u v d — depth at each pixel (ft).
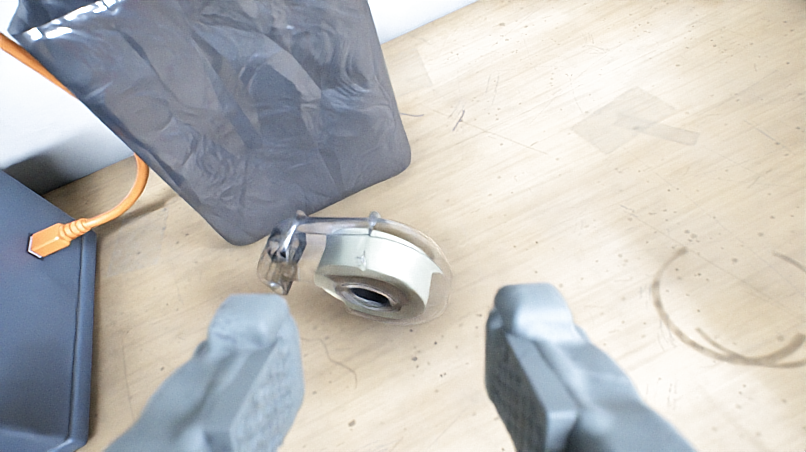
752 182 0.794
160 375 0.834
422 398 0.709
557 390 0.254
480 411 0.681
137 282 0.974
